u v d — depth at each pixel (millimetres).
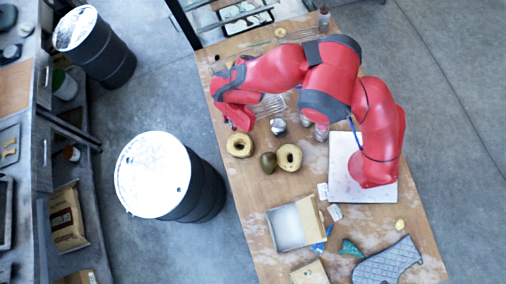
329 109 571
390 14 2361
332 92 571
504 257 1646
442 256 1714
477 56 2096
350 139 1175
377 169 755
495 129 1895
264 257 1110
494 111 1937
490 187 1783
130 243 2139
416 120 2041
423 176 1910
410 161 1962
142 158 1535
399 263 980
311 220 1007
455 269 1672
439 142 1956
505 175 1788
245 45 1417
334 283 1030
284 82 655
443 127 1982
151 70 2595
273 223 1144
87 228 1994
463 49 2137
